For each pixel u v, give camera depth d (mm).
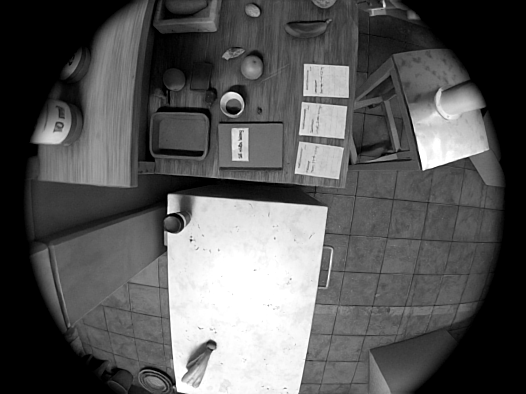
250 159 689
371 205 1543
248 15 633
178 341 810
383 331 1688
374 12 285
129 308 1748
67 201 416
